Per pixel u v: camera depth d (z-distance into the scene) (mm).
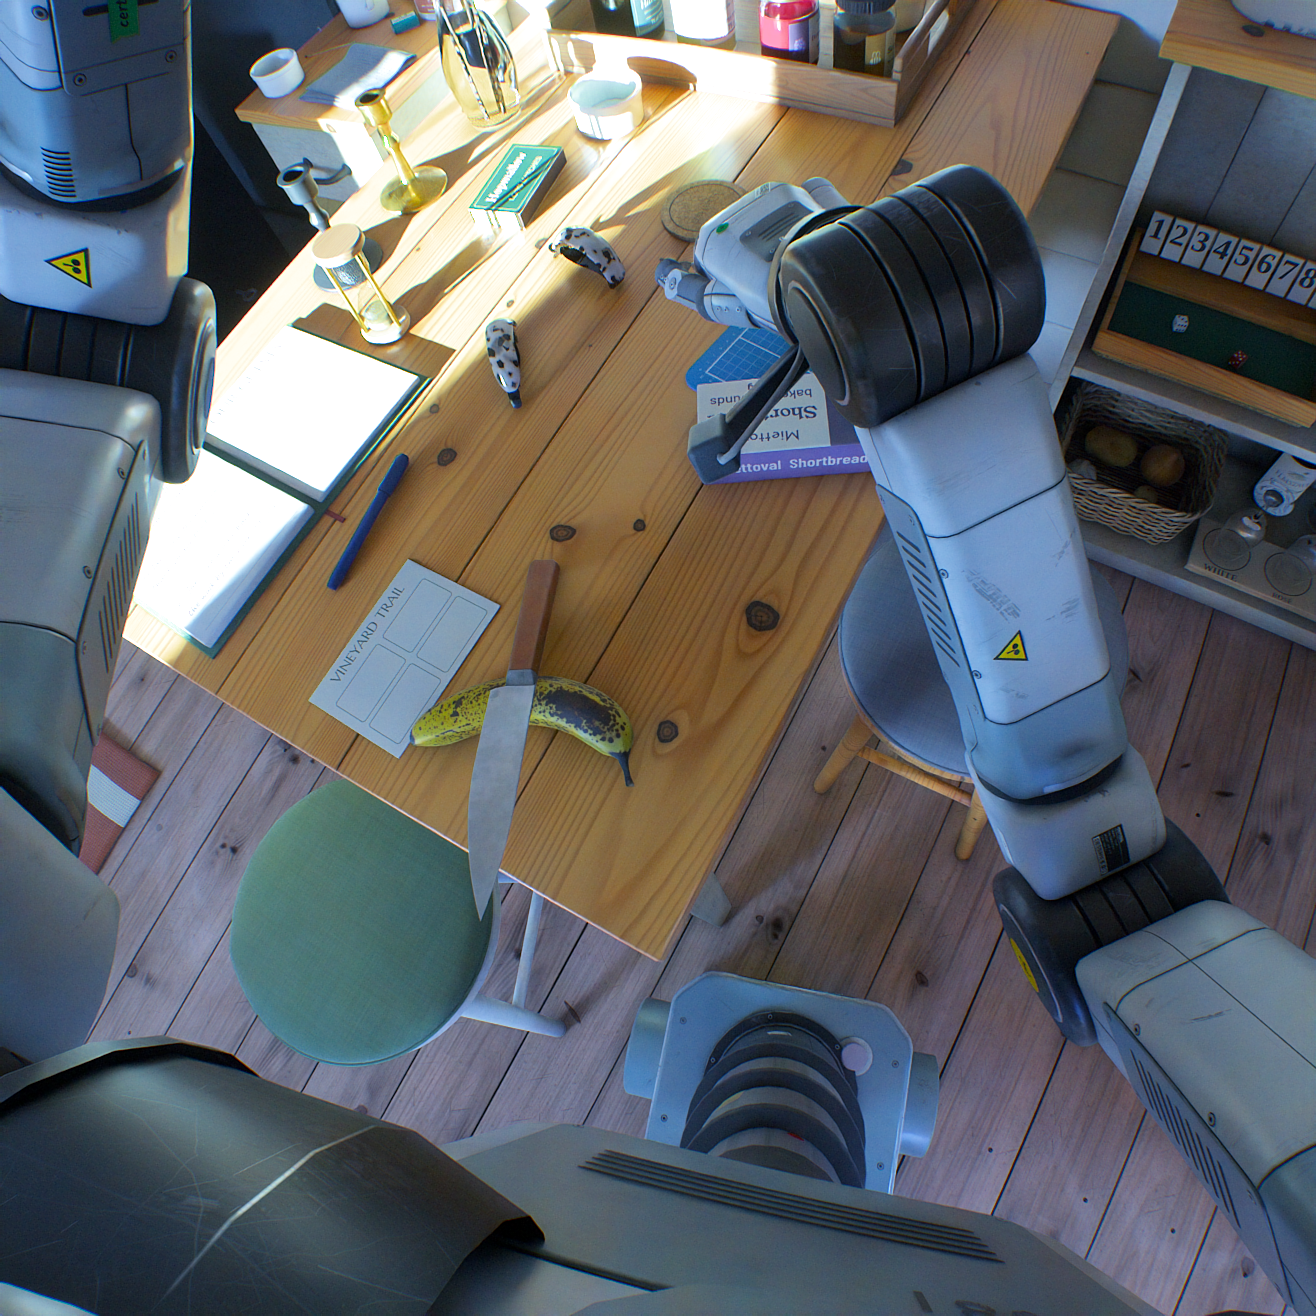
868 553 624
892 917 1214
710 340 708
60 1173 87
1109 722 322
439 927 813
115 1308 72
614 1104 1174
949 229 228
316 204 748
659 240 766
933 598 311
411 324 775
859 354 239
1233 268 964
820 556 613
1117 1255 998
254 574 673
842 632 883
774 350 689
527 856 563
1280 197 900
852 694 887
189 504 716
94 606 231
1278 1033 228
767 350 690
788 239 307
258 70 1153
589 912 542
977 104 783
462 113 905
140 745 1529
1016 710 314
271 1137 103
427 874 835
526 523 664
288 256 1758
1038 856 341
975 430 260
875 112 777
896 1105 927
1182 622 1308
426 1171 113
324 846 863
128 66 213
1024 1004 1140
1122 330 982
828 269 234
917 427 261
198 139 1437
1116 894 345
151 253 268
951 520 273
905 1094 941
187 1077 117
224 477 721
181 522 710
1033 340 254
